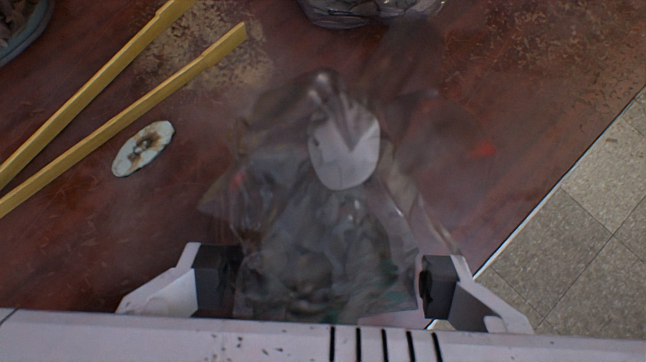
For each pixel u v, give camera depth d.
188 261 0.164
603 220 1.262
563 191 1.280
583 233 1.247
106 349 0.118
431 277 0.163
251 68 0.327
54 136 0.301
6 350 0.117
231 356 0.118
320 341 0.123
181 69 0.306
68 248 0.282
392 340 0.125
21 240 0.282
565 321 1.174
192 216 0.293
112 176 0.297
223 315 0.276
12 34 0.312
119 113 0.295
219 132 0.311
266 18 0.340
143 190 0.296
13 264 0.278
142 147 0.299
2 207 0.278
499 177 0.313
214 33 0.334
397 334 0.127
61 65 0.319
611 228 1.256
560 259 1.221
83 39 0.326
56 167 0.286
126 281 0.279
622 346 0.127
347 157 0.117
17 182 0.292
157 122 0.305
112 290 0.277
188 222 0.291
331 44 0.337
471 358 0.121
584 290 1.201
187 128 0.310
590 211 1.267
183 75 0.308
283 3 0.345
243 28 0.319
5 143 0.300
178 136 0.308
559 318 1.175
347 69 0.331
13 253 0.279
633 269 1.225
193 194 0.297
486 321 0.143
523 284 1.196
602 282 1.210
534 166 0.317
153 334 0.123
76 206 0.290
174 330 0.124
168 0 0.339
